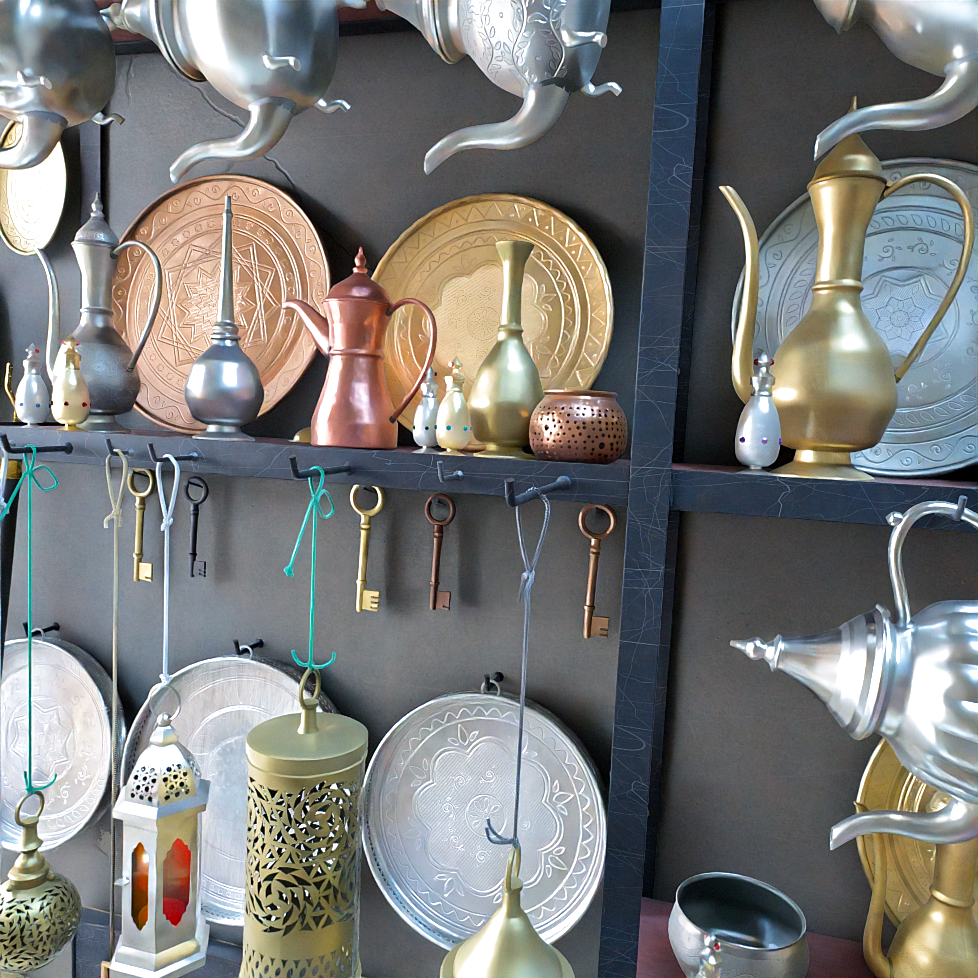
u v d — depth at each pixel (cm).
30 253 97.8
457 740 87.8
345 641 92.1
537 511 84.7
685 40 56.9
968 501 54.4
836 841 54.7
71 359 75.7
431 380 69.8
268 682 94.4
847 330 61.6
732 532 79.4
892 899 74.6
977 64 48.4
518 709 86.1
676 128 57.5
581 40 51.8
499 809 86.0
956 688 47.6
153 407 91.9
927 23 47.8
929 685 48.8
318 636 93.0
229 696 95.6
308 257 88.3
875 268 73.1
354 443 73.2
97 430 82.4
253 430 93.4
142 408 92.1
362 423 73.2
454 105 84.0
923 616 52.5
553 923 83.7
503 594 86.5
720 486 58.7
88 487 100.4
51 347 85.4
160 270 81.6
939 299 71.5
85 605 101.9
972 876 63.9
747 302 65.6
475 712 87.4
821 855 79.4
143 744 98.3
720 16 76.3
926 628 51.1
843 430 61.2
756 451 58.6
